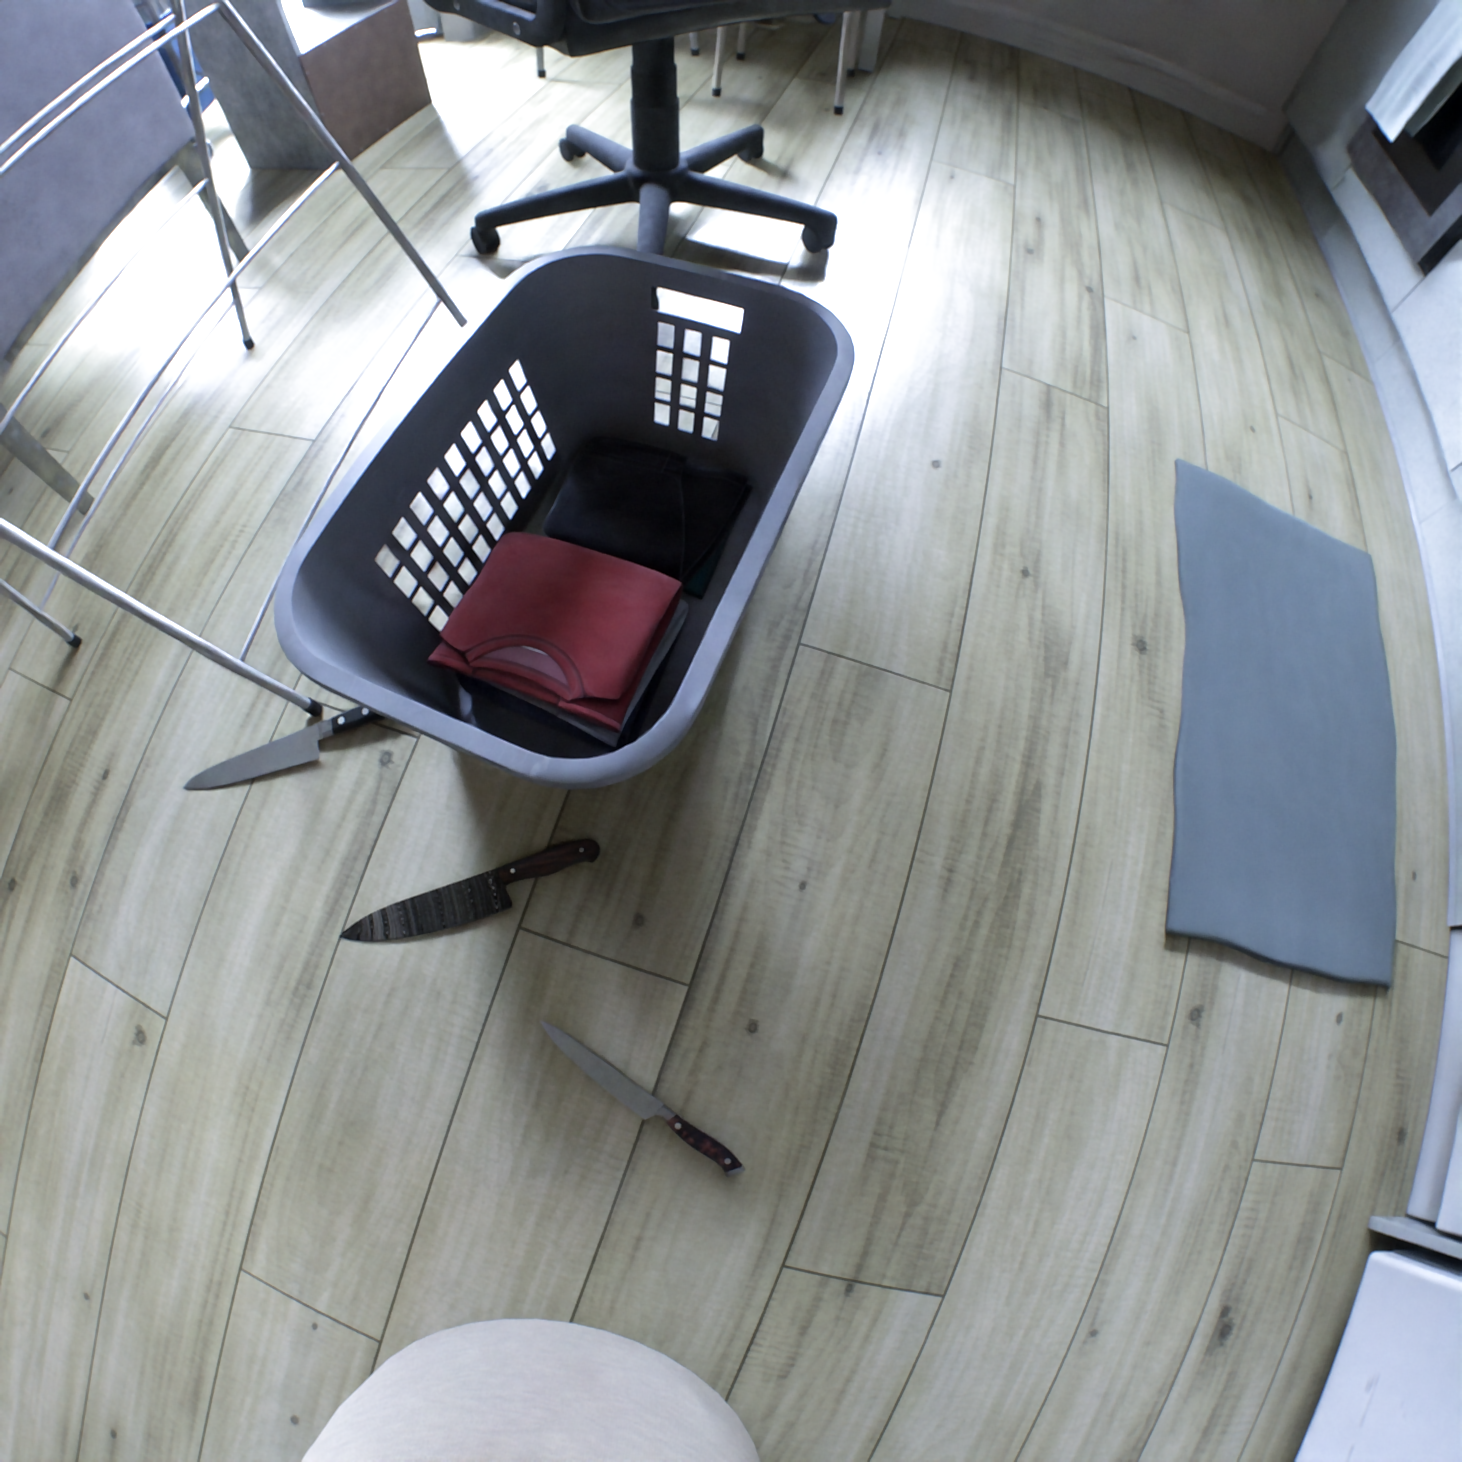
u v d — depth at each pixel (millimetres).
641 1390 458
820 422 592
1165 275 1083
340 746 783
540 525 864
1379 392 1024
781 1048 692
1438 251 750
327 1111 662
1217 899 721
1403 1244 569
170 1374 541
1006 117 1268
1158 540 878
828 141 1177
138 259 1118
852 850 752
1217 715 791
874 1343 590
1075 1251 614
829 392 603
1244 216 1210
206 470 911
